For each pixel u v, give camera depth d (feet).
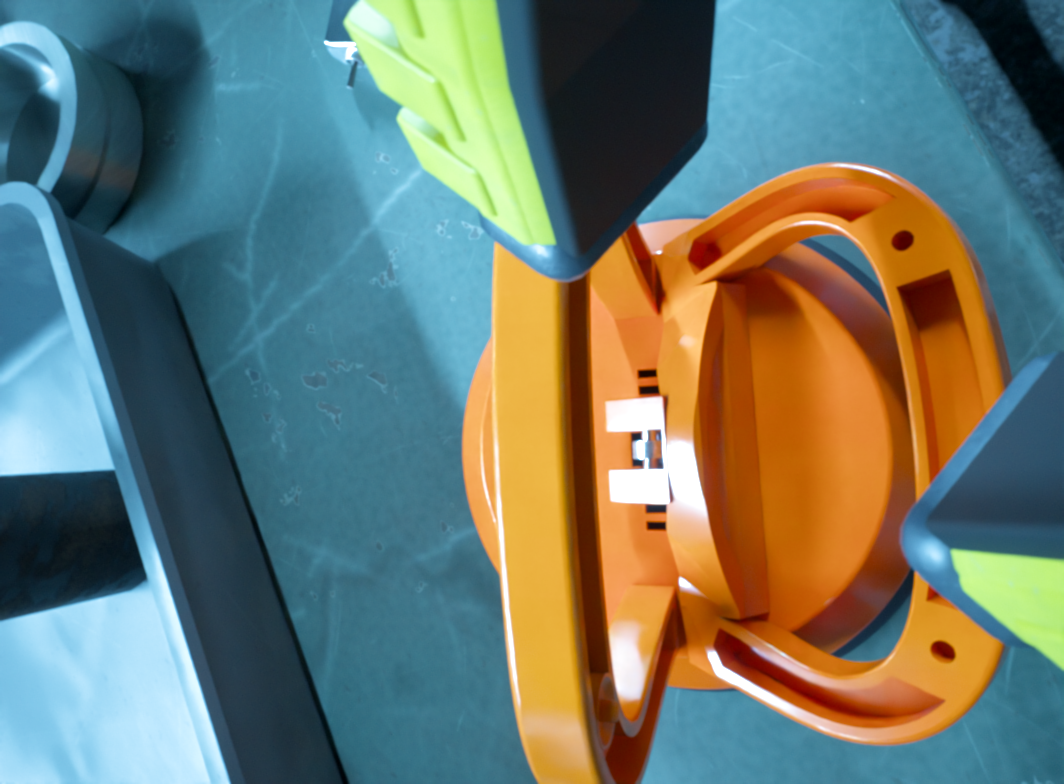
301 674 0.684
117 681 0.789
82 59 0.806
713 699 0.557
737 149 0.583
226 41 0.814
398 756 0.659
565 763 0.290
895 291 0.384
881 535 0.440
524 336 0.291
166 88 0.845
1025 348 0.496
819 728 0.404
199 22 0.833
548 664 0.280
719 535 0.434
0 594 0.627
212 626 0.606
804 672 0.411
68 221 0.695
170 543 0.607
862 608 0.454
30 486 0.679
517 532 0.283
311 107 0.758
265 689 0.628
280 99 0.776
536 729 0.288
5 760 0.848
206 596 0.617
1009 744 0.482
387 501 0.685
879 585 0.451
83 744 0.801
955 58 2.043
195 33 0.834
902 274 0.382
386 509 0.685
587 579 0.310
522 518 0.282
